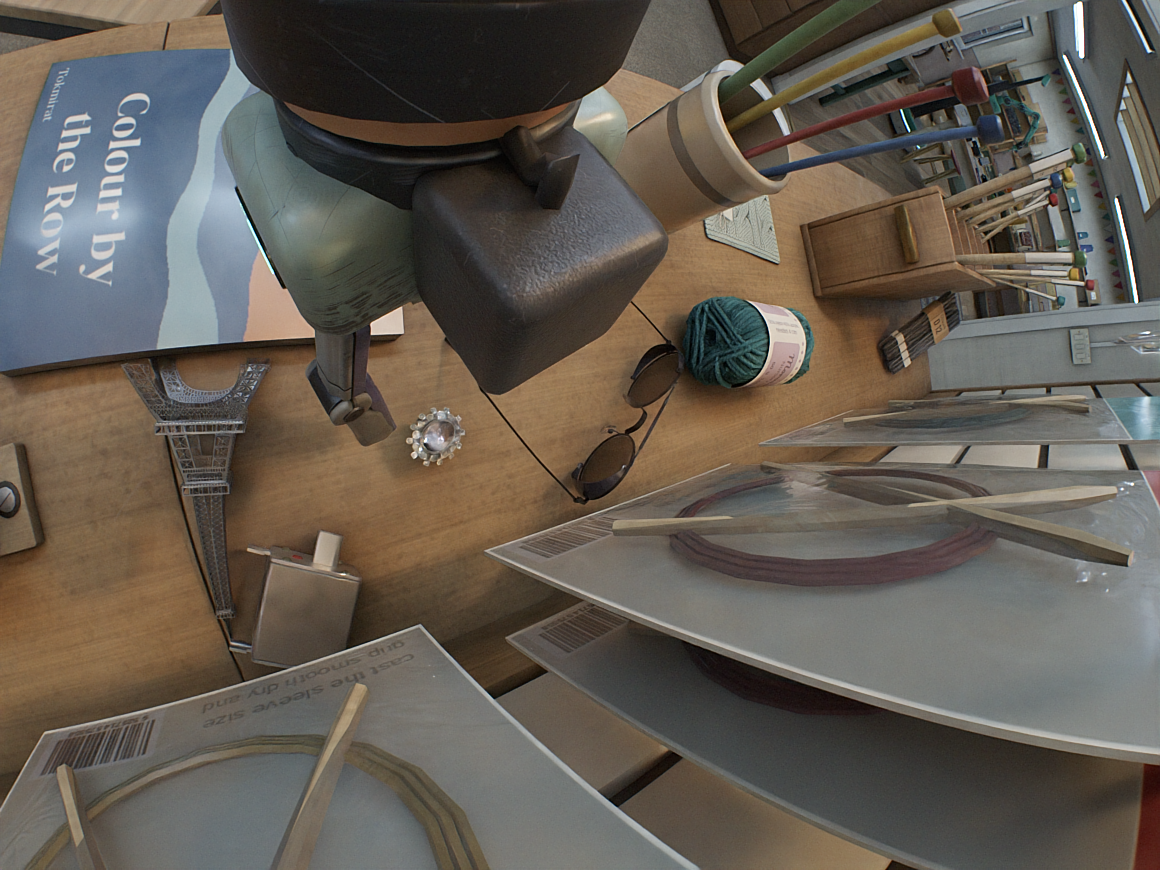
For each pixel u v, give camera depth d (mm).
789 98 222
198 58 154
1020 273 435
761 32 1725
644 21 1584
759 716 85
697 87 218
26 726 113
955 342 1832
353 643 228
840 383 542
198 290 172
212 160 169
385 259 55
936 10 1315
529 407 293
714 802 121
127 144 141
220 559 191
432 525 256
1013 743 53
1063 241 4350
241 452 199
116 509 161
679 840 109
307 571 191
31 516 128
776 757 73
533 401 294
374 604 236
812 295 506
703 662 104
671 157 238
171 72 147
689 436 375
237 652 192
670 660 113
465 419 269
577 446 313
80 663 141
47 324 128
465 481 268
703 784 129
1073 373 1393
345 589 200
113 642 154
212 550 176
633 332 342
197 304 172
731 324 320
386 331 226
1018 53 3625
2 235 114
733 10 1765
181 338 169
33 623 128
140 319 157
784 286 469
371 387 122
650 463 350
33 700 119
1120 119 2101
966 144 2775
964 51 4052
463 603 266
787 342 341
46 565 136
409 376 250
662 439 358
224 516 182
